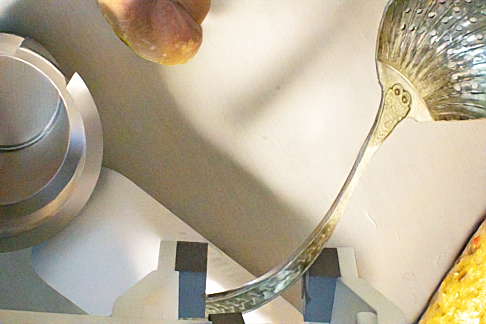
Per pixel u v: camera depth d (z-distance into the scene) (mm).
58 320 231
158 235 379
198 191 442
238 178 444
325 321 277
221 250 453
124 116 424
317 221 459
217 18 420
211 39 422
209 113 432
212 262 404
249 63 429
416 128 455
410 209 467
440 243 477
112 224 368
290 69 434
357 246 467
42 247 372
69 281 368
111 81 419
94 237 366
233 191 445
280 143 443
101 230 366
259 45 428
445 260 480
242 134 438
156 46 373
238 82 431
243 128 437
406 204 466
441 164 464
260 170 445
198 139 435
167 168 435
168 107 427
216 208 446
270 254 459
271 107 437
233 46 425
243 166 443
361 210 462
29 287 438
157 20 372
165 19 374
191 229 430
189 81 426
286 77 435
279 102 437
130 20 369
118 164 430
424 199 467
